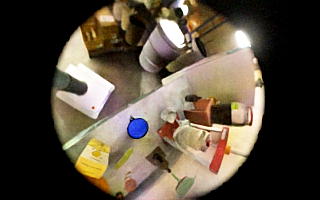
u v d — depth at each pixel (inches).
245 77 15.29
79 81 18.10
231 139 13.98
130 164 13.54
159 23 23.39
